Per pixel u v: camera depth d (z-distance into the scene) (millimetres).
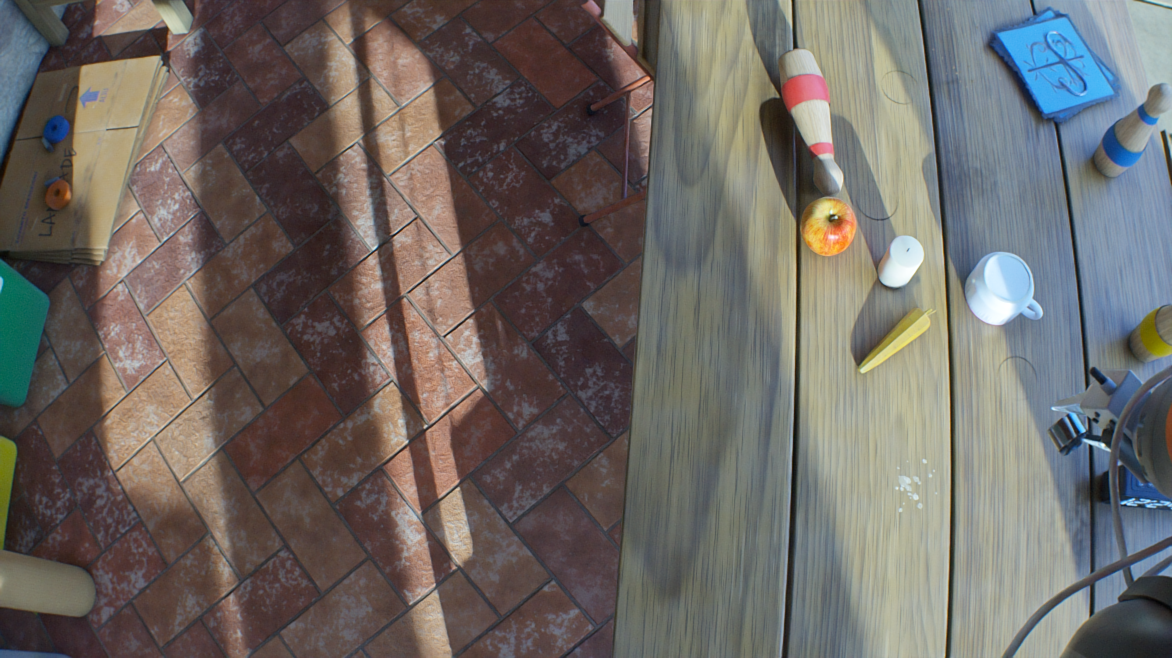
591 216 2061
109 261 2113
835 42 1351
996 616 1064
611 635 1797
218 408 1977
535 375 1982
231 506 1901
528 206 2117
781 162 1282
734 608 1085
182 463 1935
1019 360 1175
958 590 1078
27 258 2117
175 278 2090
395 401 1972
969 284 1189
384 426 1954
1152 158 1276
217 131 2225
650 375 1186
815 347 1191
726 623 1079
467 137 2183
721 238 1246
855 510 1119
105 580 1844
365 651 1795
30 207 2128
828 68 1334
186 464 1934
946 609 1072
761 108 1313
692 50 1350
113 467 1936
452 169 2156
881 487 1127
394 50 2282
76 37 2381
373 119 2213
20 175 2166
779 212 1256
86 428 1968
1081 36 1340
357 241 2103
